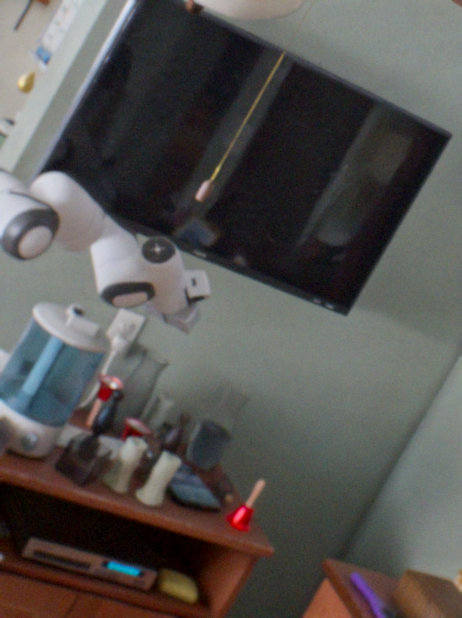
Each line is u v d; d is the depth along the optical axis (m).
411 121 4.111
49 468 3.667
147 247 3.473
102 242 3.528
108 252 3.511
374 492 4.595
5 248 3.131
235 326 4.225
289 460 4.437
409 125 4.112
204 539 4.100
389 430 4.544
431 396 4.565
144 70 3.767
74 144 3.757
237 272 4.050
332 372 4.399
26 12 5.875
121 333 4.088
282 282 4.113
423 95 4.226
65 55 3.842
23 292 3.946
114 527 3.966
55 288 3.978
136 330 4.103
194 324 3.639
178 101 3.829
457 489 4.363
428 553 4.354
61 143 3.743
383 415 4.518
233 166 3.946
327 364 4.383
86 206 3.277
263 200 4.011
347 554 4.611
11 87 5.713
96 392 4.121
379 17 4.097
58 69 3.842
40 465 3.656
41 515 3.820
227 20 3.929
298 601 4.613
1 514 3.841
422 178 4.181
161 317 3.643
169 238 3.940
